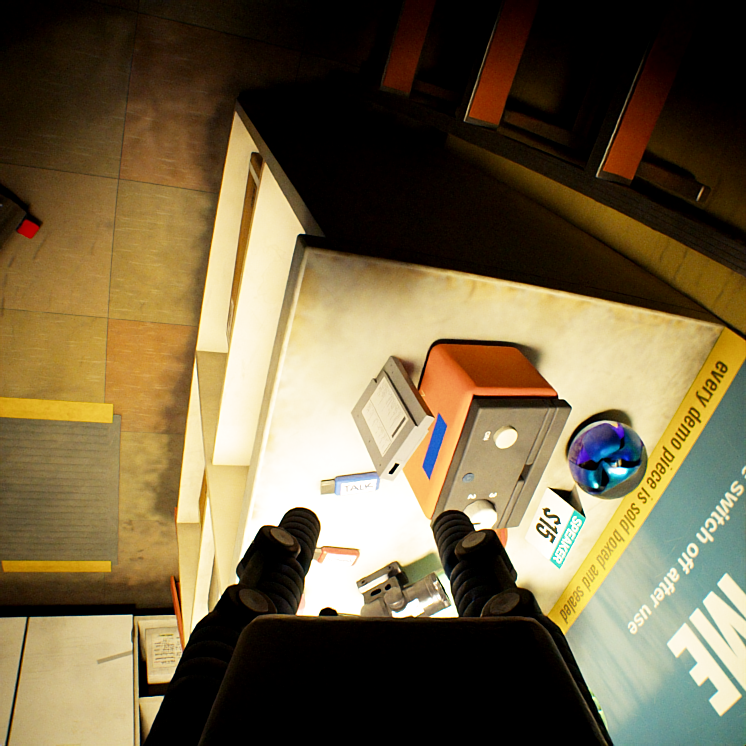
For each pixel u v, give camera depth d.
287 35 1.016
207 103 1.040
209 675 0.110
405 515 0.541
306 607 0.575
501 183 0.928
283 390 0.422
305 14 1.004
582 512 0.566
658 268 0.640
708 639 0.525
